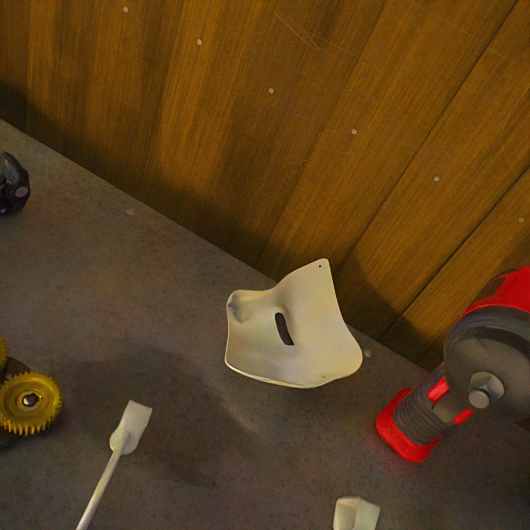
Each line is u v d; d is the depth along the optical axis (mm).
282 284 561
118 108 669
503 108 487
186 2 551
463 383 347
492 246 564
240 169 643
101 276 520
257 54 560
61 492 370
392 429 487
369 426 502
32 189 573
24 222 536
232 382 485
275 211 663
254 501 413
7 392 381
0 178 527
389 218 595
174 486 400
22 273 491
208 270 578
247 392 482
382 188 586
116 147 707
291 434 467
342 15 501
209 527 388
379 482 463
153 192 723
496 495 496
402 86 513
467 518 468
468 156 524
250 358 499
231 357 480
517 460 536
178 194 711
